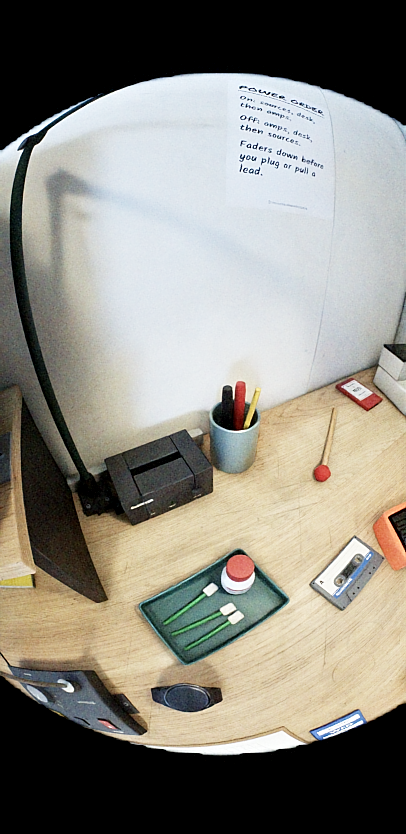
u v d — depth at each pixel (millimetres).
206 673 204
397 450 471
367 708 100
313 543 344
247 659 221
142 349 354
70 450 313
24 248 193
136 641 232
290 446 484
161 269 300
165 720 130
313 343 525
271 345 470
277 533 360
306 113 177
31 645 179
